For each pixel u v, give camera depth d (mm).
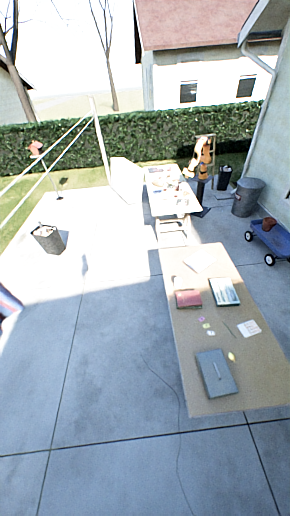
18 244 3562
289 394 1120
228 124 5874
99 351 2054
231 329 1422
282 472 1360
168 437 1531
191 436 1526
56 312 2442
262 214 3597
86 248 3340
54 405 1735
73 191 5138
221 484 1339
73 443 1543
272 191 3275
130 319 2301
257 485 1325
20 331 2285
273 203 3278
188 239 3313
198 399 1132
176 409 1655
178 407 1664
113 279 2780
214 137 4070
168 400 1705
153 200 2947
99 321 2310
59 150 5905
